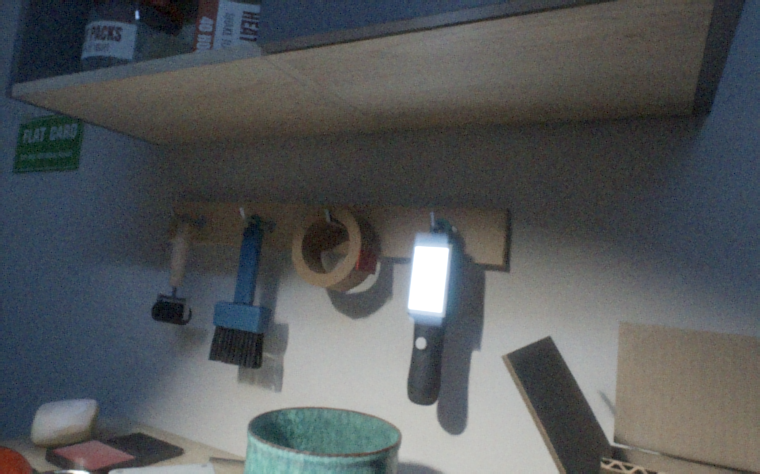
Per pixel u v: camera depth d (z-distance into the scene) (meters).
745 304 0.517
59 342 1.039
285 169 0.821
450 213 0.657
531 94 0.546
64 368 1.020
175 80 0.608
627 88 0.506
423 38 0.443
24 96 0.734
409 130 0.720
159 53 0.662
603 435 0.446
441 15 0.406
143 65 0.603
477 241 0.636
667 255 0.555
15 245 1.162
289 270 0.791
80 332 1.011
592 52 0.439
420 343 0.581
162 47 0.664
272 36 0.484
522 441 0.600
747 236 0.524
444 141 0.696
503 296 0.632
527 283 0.620
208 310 0.859
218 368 0.832
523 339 0.614
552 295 0.605
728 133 0.543
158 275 0.928
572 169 0.613
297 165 0.810
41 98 0.736
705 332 0.455
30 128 1.192
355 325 0.724
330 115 0.686
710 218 0.541
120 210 1.003
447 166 0.689
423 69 0.508
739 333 0.516
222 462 0.751
